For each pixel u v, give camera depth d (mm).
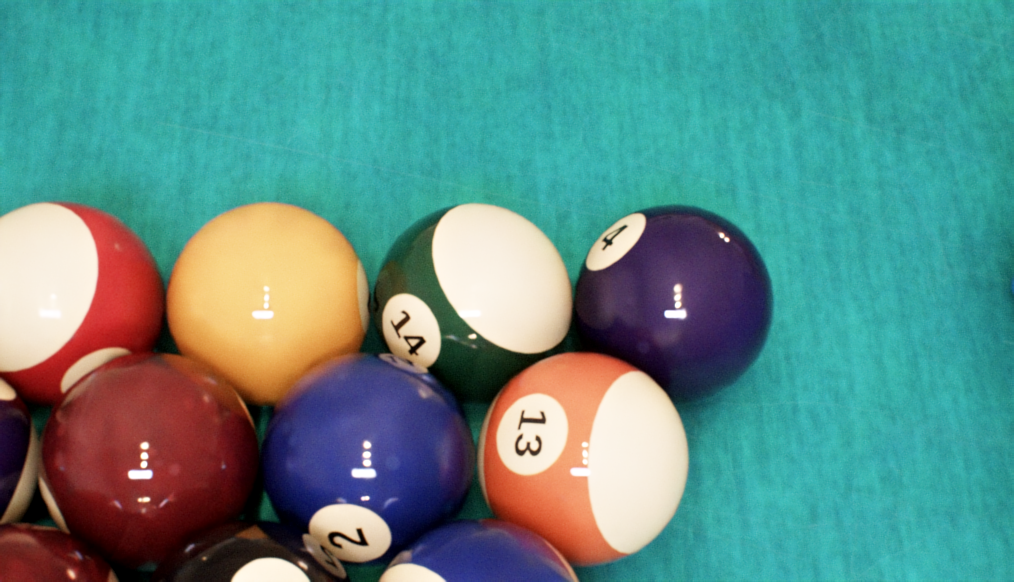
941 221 560
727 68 592
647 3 608
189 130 569
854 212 561
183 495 445
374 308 493
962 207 563
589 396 452
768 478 506
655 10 606
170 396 449
